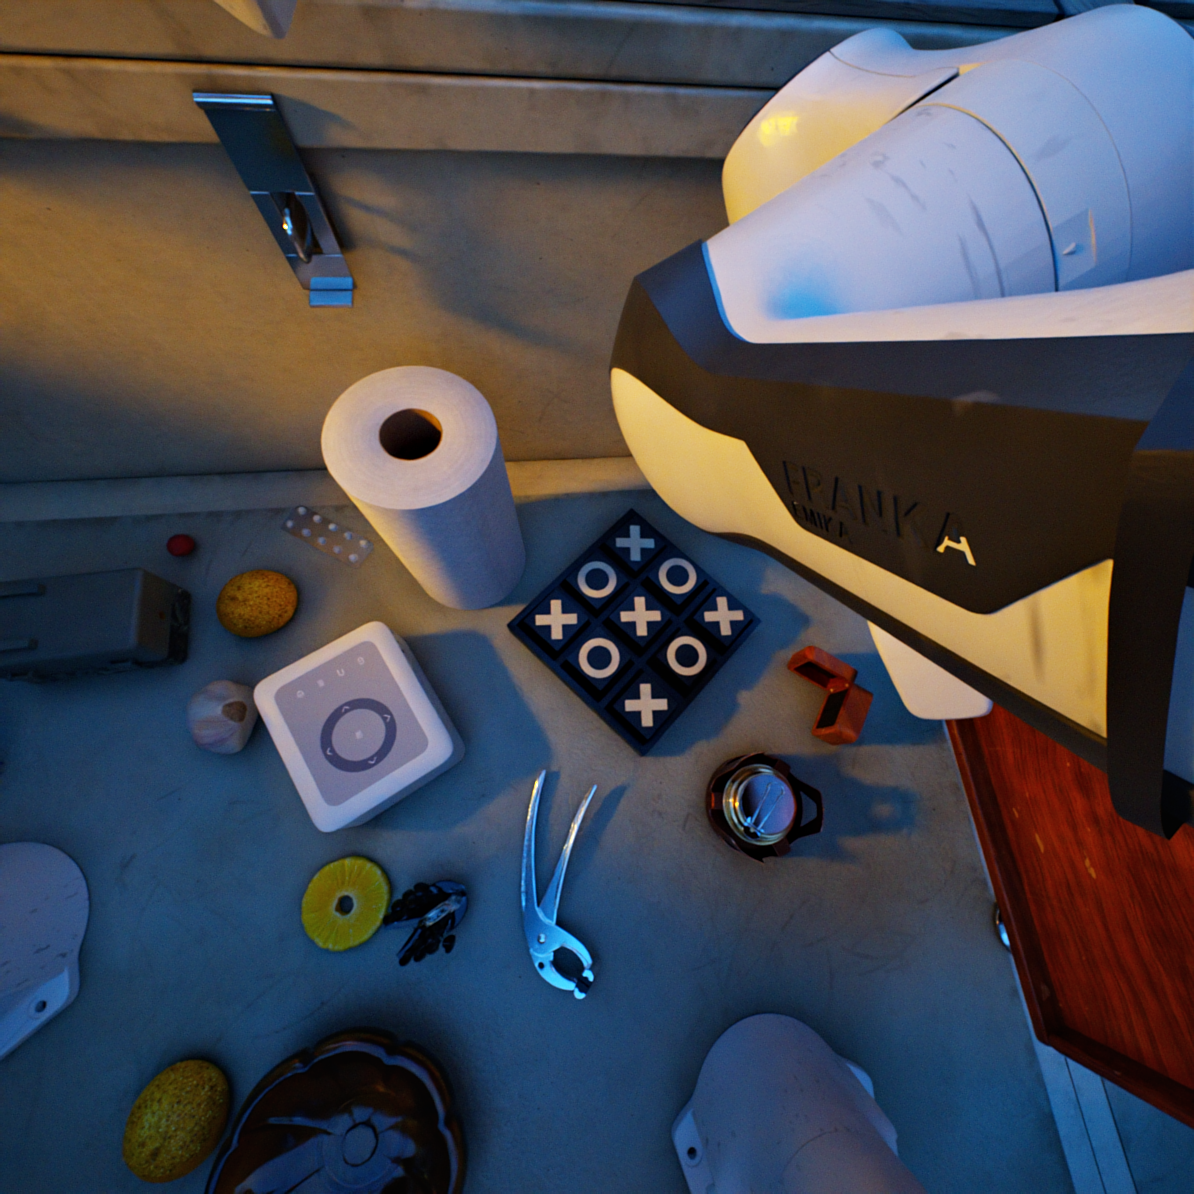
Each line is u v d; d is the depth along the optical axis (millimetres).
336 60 268
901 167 133
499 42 268
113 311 402
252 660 544
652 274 151
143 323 414
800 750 569
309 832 501
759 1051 447
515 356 489
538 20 262
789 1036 463
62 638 464
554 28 266
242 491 600
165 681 530
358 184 338
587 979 453
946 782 573
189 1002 453
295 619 561
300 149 317
